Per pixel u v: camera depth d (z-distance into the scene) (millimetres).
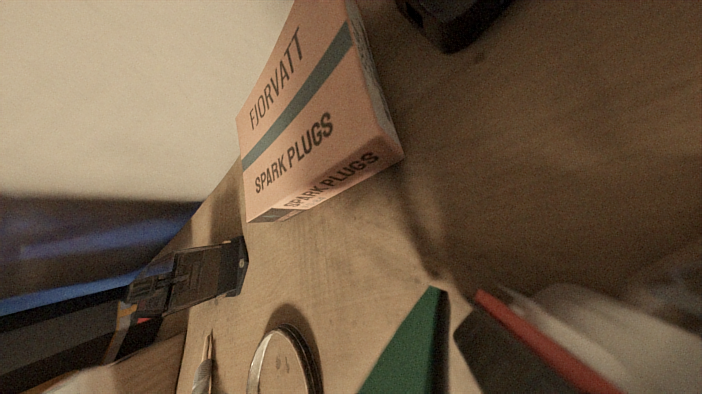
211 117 199
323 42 78
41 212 268
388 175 83
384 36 93
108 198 269
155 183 263
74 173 228
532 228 55
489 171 61
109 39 147
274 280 138
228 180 223
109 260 428
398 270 76
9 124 182
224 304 185
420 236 71
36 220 278
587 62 55
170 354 218
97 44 149
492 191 60
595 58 54
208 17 144
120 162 225
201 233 261
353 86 66
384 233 81
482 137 63
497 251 58
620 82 52
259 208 107
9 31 143
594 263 50
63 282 456
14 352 244
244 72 172
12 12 138
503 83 62
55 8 137
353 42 69
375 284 82
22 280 401
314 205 114
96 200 268
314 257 112
